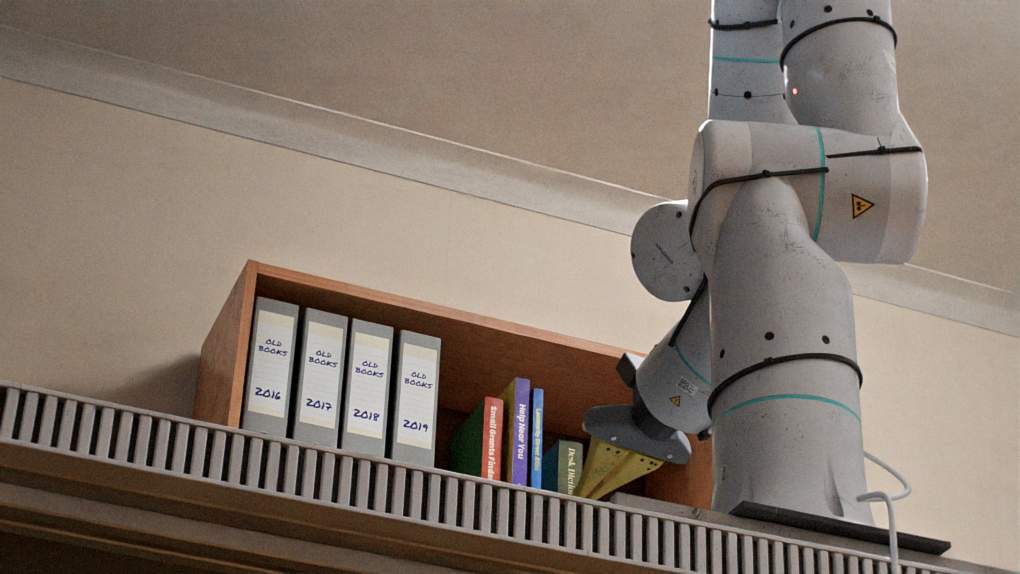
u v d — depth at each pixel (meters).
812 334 1.549
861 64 1.702
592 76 3.616
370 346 3.203
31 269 3.393
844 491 1.481
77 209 3.489
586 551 1.304
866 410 3.979
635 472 2.017
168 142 3.636
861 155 1.649
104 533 1.243
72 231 3.463
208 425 1.246
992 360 4.189
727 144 1.645
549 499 1.316
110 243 3.481
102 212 3.506
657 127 3.746
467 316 3.288
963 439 4.044
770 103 1.908
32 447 1.193
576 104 3.692
